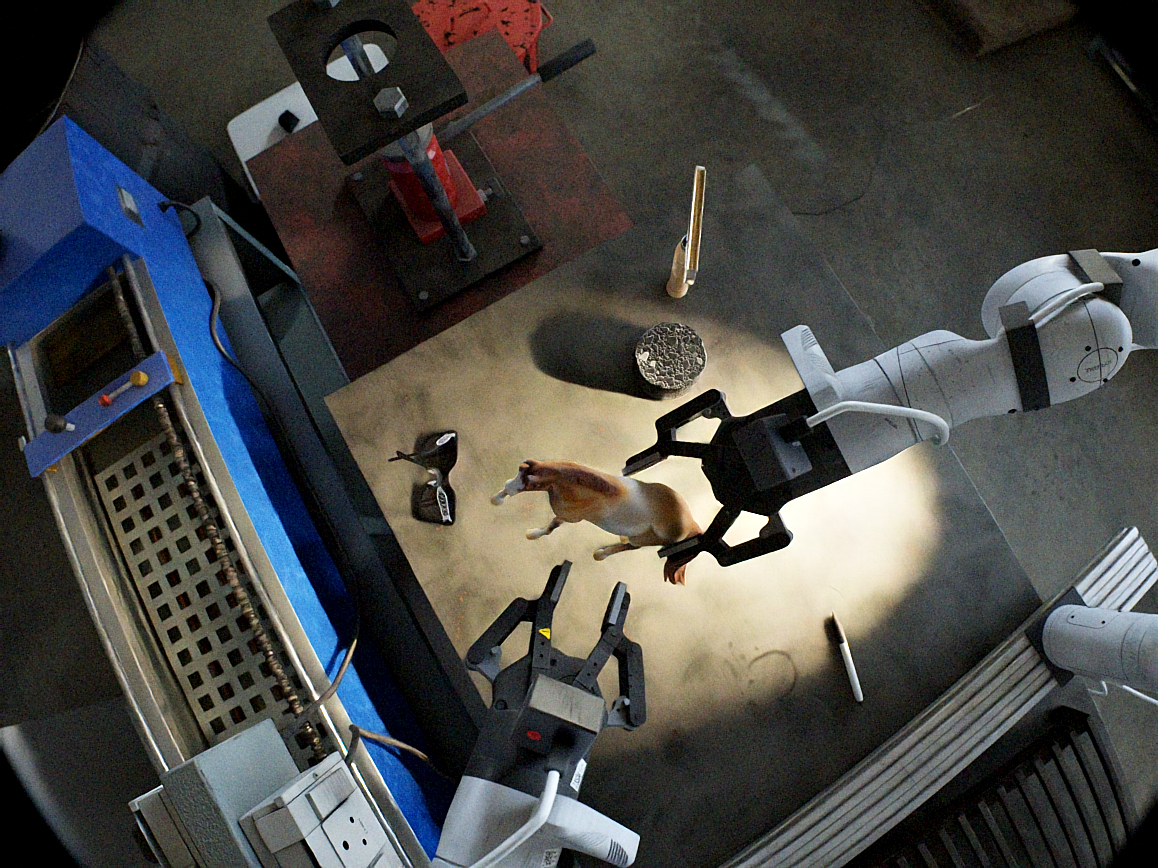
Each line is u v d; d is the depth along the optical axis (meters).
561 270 0.858
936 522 0.793
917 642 0.770
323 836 0.360
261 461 0.929
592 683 0.395
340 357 1.035
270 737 0.429
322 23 0.680
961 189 1.721
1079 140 1.746
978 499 0.796
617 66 1.807
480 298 1.045
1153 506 1.563
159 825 0.347
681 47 1.814
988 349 0.348
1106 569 0.751
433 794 0.849
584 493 0.434
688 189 1.736
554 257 1.053
